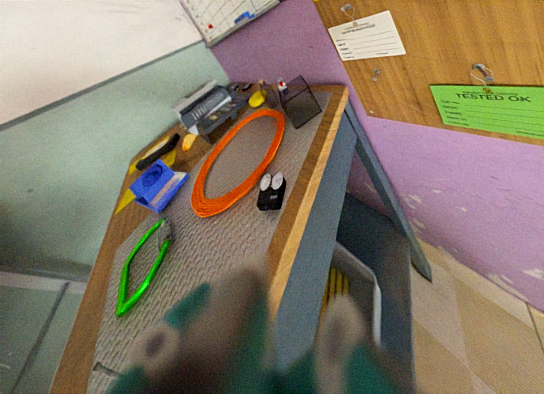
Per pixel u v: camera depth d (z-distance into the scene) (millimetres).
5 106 494
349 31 298
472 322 393
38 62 556
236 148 361
